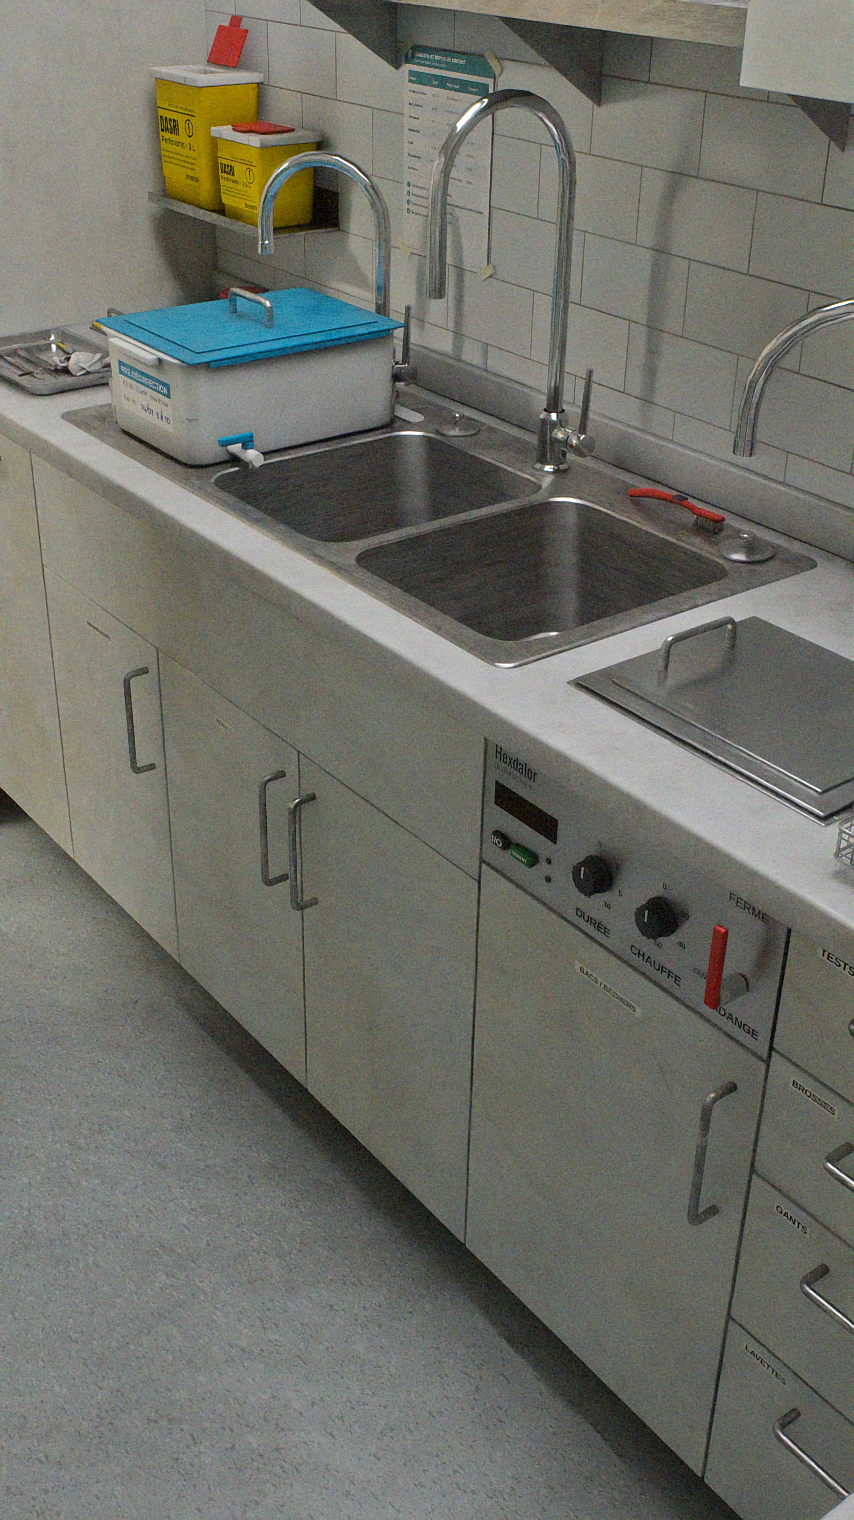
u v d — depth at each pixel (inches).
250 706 82.62
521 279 91.75
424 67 93.05
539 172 88.04
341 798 77.69
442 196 76.21
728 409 81.94
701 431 83.89
